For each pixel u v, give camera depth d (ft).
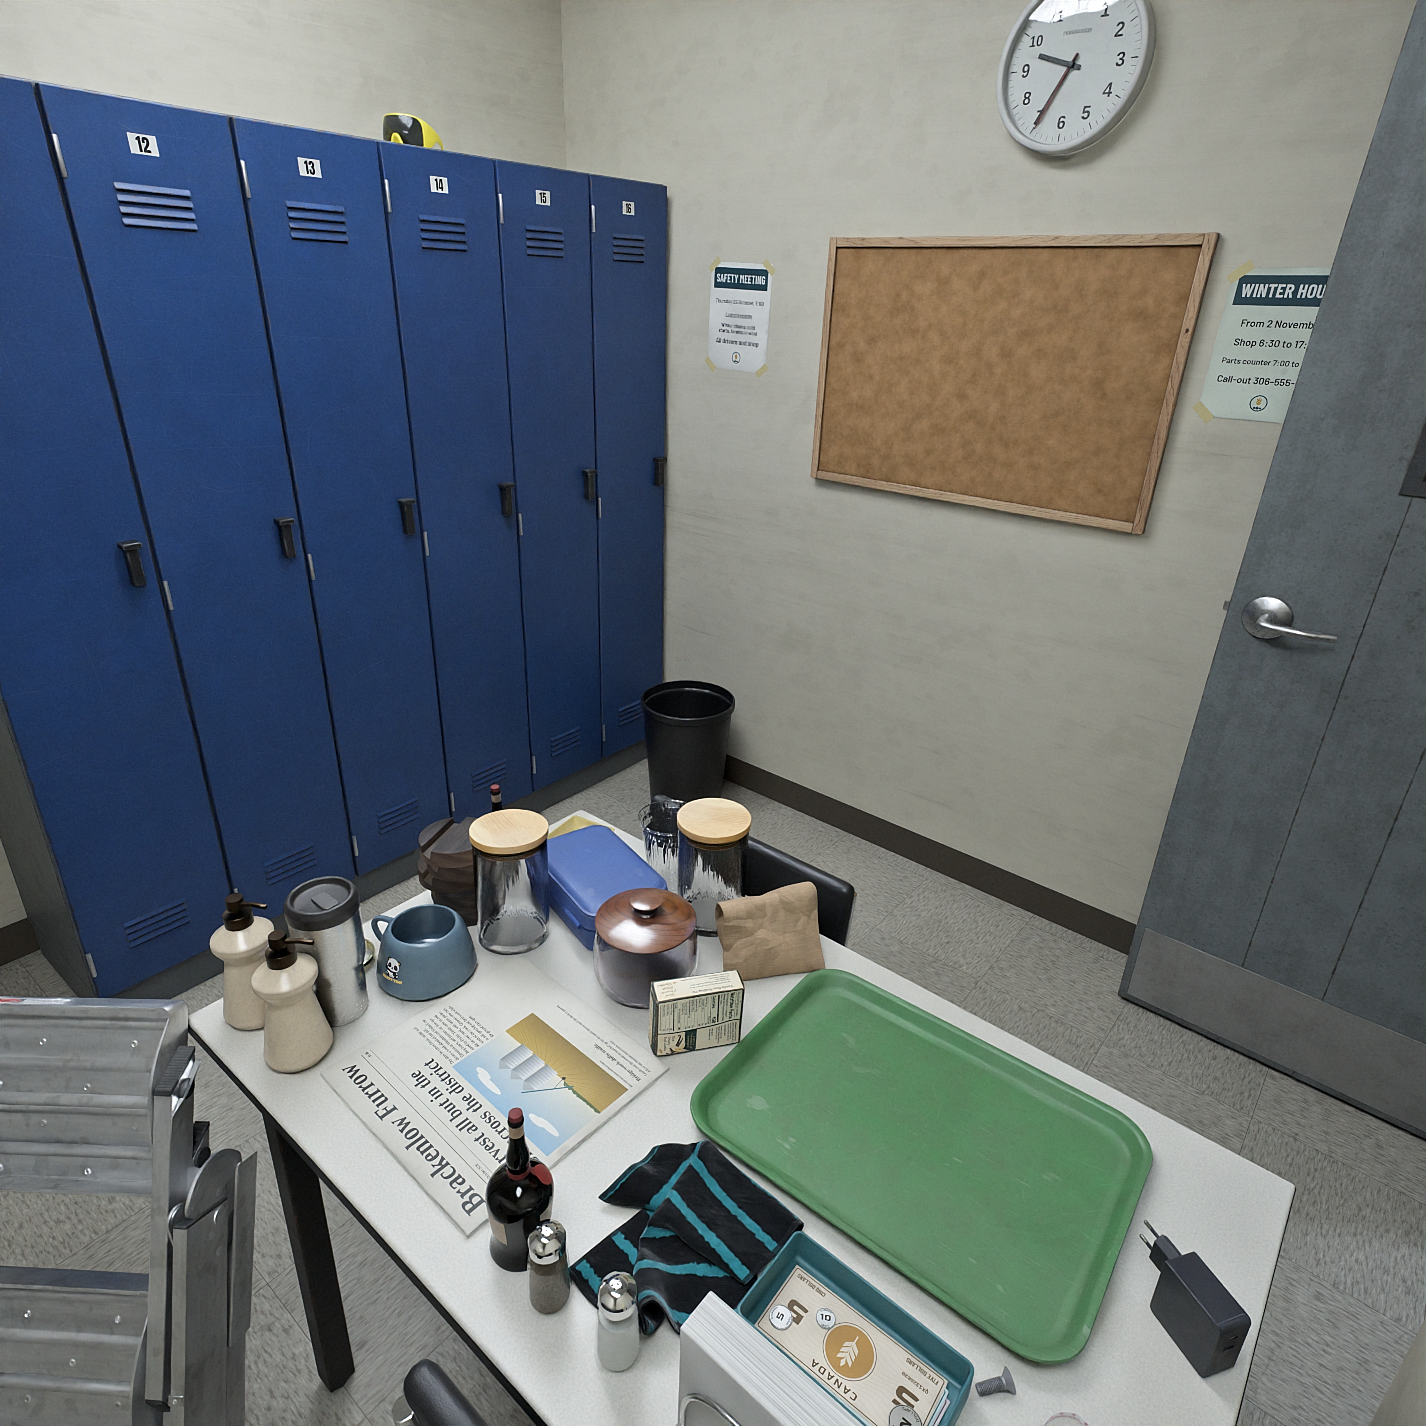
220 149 5.661
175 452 5.935
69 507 5.585
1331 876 6.164
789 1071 3.532
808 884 4.124
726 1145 3.153
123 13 6.308
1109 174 6.289
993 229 6.859
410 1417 2.379
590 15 8.557
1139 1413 2.539
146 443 5.797
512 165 7.190
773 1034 3.691
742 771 10.290
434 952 3.780
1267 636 5.940
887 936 8.055
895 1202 3.052
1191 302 6.139
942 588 8.008
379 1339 4.934
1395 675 5.596
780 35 7.461
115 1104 3.533
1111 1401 2.562
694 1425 2.380
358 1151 3.176
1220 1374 2.639
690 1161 3.133
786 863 4.531
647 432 9.183
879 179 7.289
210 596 6.360
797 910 4.046
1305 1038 6.601
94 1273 3.649
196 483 6.083
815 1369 2.579
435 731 8.209
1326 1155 6.203
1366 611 5.588
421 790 8.284
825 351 7.952
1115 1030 7.140
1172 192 6.095
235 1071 3.478
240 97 6.946
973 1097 3.455
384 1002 3.813
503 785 9.066
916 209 7.174
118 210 5.362
